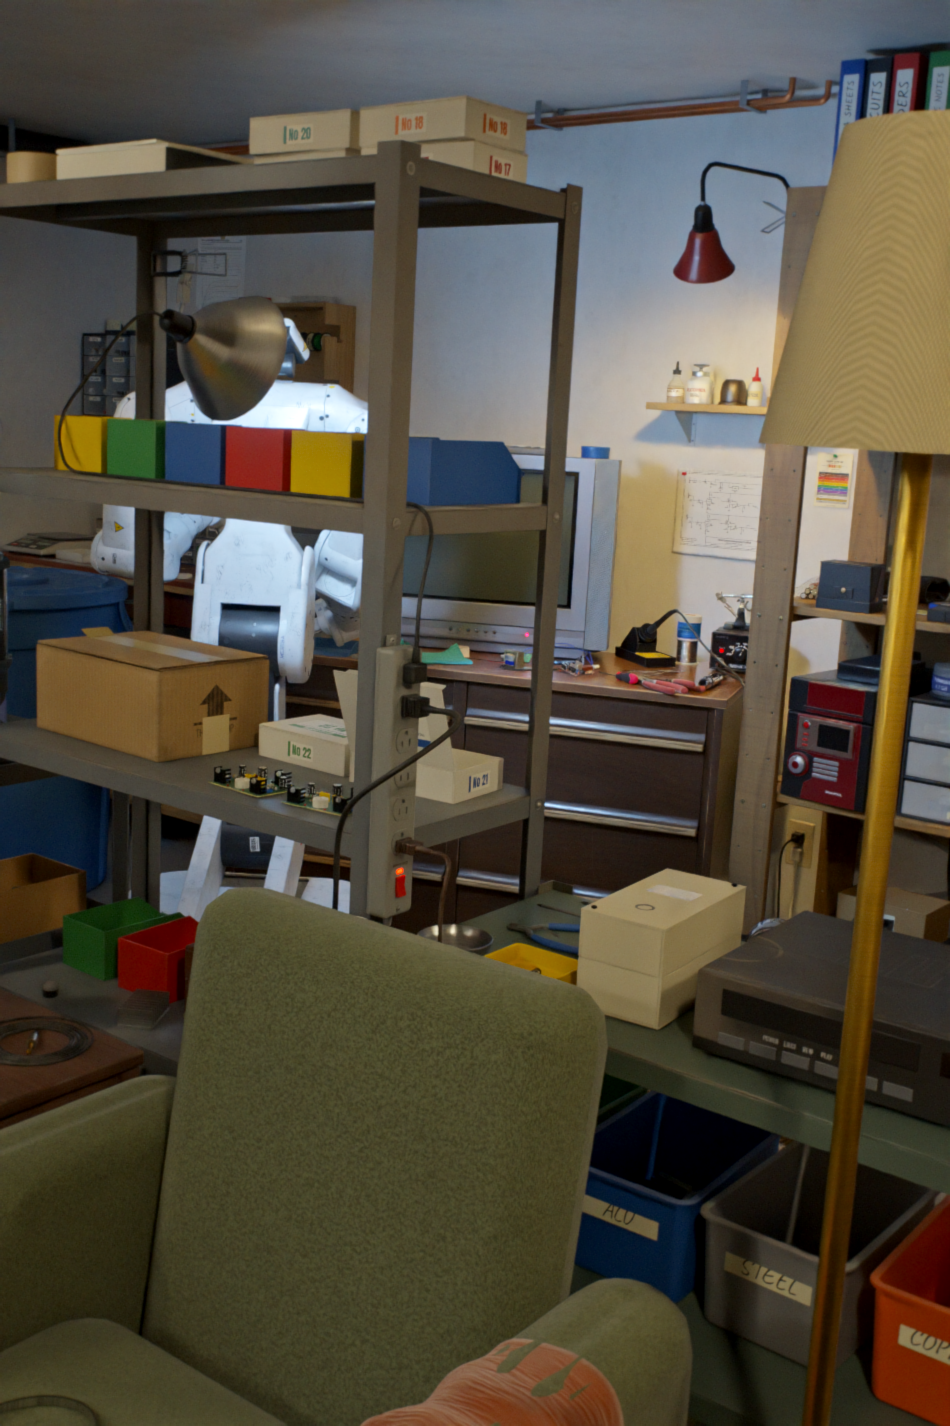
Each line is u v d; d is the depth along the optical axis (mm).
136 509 2451
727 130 3727
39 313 4939
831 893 3766
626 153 3904
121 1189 1700
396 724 1741
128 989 2303
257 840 3098
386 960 1531
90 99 4169
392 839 1768
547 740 2044
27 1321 1623
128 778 2054
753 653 3296
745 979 1513
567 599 3694
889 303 1020
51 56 3659
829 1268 1237
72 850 4215
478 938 1821
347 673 1986
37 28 3384
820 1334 1249
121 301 5141
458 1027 1455
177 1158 1682
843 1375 1587
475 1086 1441
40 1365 1544
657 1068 1527
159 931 2366
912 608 1132
